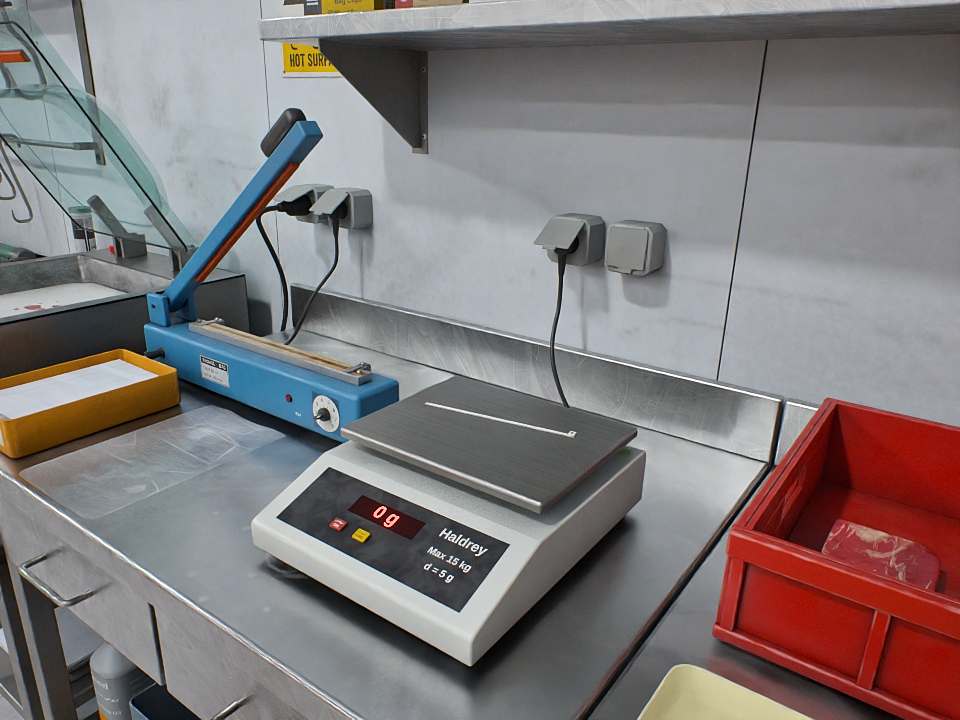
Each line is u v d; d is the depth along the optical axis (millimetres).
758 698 553
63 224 2172
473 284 1294
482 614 626
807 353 980
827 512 875
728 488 952
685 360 1089
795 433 987
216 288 1531
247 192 1043
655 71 1003
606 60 1040
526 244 1205
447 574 667
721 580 765
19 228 2363
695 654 660
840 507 887
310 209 1347
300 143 952
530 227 1191
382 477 789
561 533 712
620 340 1147
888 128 857
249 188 1037
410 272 1378
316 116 1418
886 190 875
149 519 852
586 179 1108
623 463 831
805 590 613
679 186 1025
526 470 748
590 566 783
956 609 537
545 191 1157
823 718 593
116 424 1089
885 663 588
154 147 1779
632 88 1028
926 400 909
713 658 656
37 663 1216
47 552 1009
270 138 984
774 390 1021
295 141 954
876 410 895
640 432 1111
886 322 913
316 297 1512
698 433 1073
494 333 1254
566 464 762
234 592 729
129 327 1392
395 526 726
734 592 644
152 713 1179
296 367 1079
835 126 889
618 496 821
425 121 1258
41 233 2277
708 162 992
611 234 1046
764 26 763
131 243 1715
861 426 904
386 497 762
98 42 1804
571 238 1051
